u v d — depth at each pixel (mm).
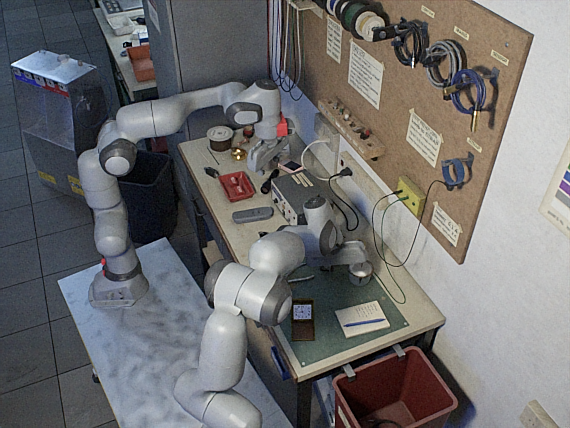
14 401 2554
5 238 3342
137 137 1658
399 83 1645
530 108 1223
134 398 1792
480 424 1784
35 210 3530
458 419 1910
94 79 3233
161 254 2267
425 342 1869
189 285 2144
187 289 2130
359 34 1592
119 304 2064
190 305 2072
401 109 1674
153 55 2931
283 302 1262
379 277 1927
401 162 1758
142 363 1888
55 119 3365
